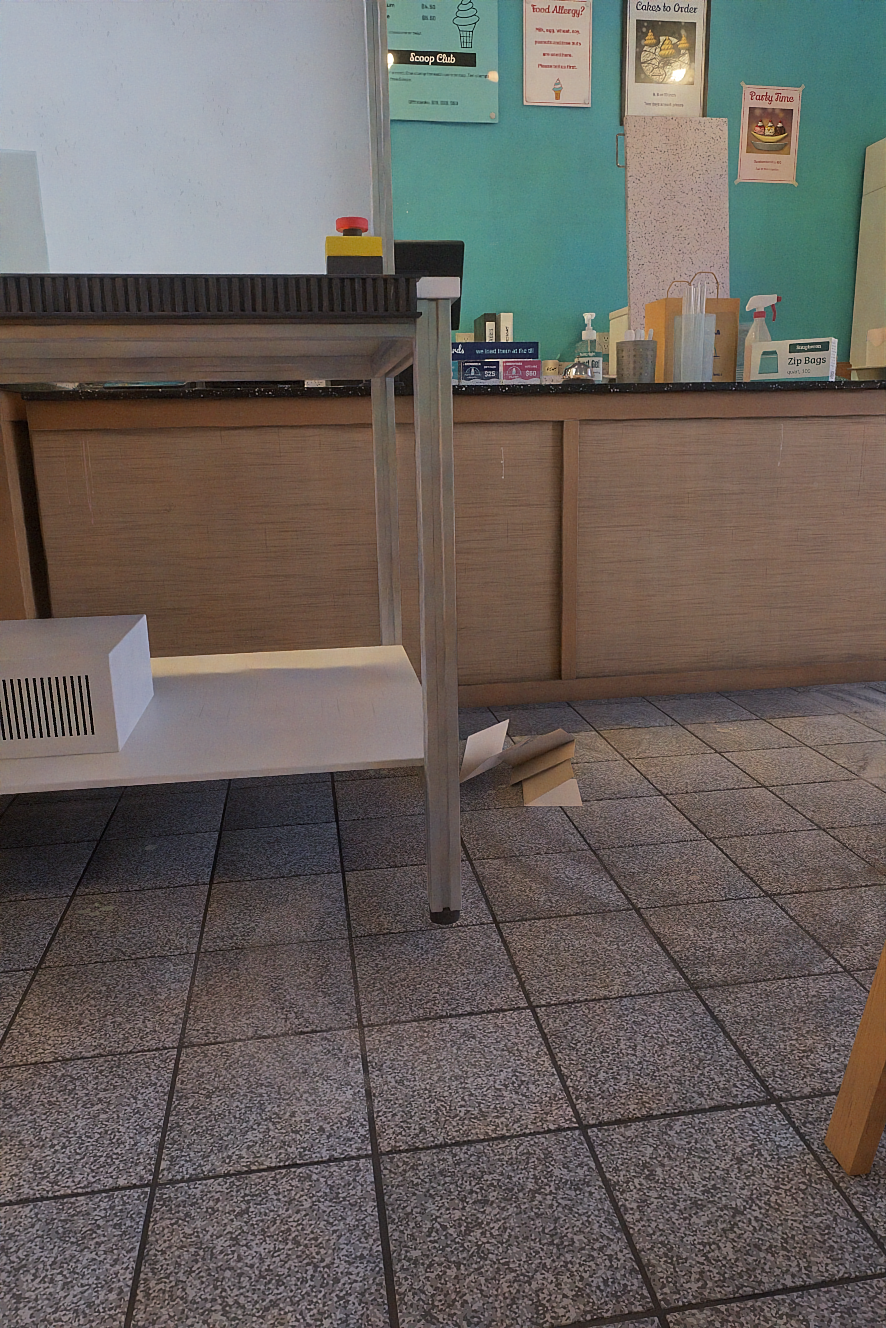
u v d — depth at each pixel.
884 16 4.482
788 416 2.342
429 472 1.168
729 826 1.623
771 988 1.149
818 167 4.596
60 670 1.309
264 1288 0.757
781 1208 0.824
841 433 2.374
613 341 4.413
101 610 2.188
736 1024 1.081
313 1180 0.866
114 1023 1.107
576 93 4.328
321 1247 0.794
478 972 1.196
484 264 4.455
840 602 2.482
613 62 4.340
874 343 2.830
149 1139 0.921
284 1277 0.766
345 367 1.872
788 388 2.275
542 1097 0.969
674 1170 0.869
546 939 1.272
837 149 4.591
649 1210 0.825
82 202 1.778
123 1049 1.059
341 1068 1.019
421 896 1.398
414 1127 0.930
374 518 2.238
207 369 1.836
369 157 1.818
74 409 2.061
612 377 2.736
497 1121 0.936
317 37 1.776
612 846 1.555
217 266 1.839
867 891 1.385
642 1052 1.035
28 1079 1.012
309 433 2.170
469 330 4.513
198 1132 0.929
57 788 1.235
